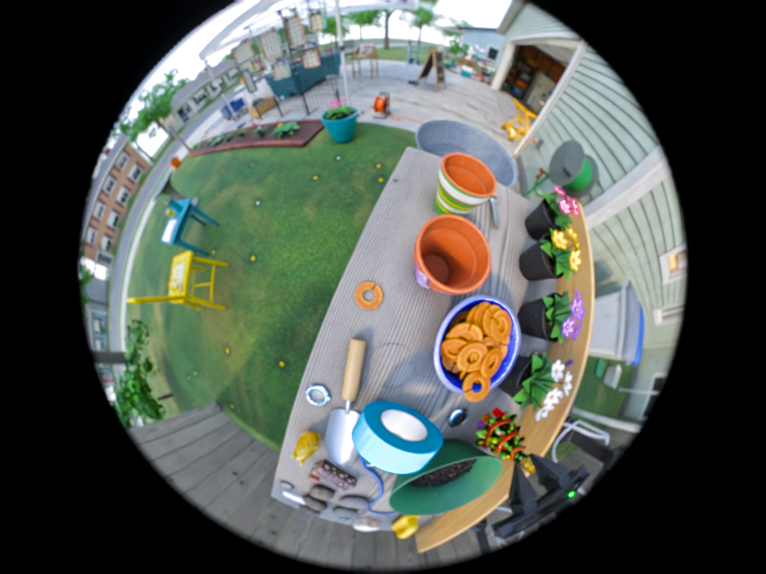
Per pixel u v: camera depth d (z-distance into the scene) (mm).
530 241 337
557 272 202
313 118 1711
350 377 239
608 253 532
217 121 2310
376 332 287
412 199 356
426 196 359
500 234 339
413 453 122
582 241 234
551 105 623
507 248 330
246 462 409
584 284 211
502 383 221
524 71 1768
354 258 321
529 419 196
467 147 795
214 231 1254
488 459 152
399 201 354
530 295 302
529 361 189
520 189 1402
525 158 1339
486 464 150
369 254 323
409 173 377
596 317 529
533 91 2112
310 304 1094
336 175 1377
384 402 240
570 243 280
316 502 126
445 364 238
